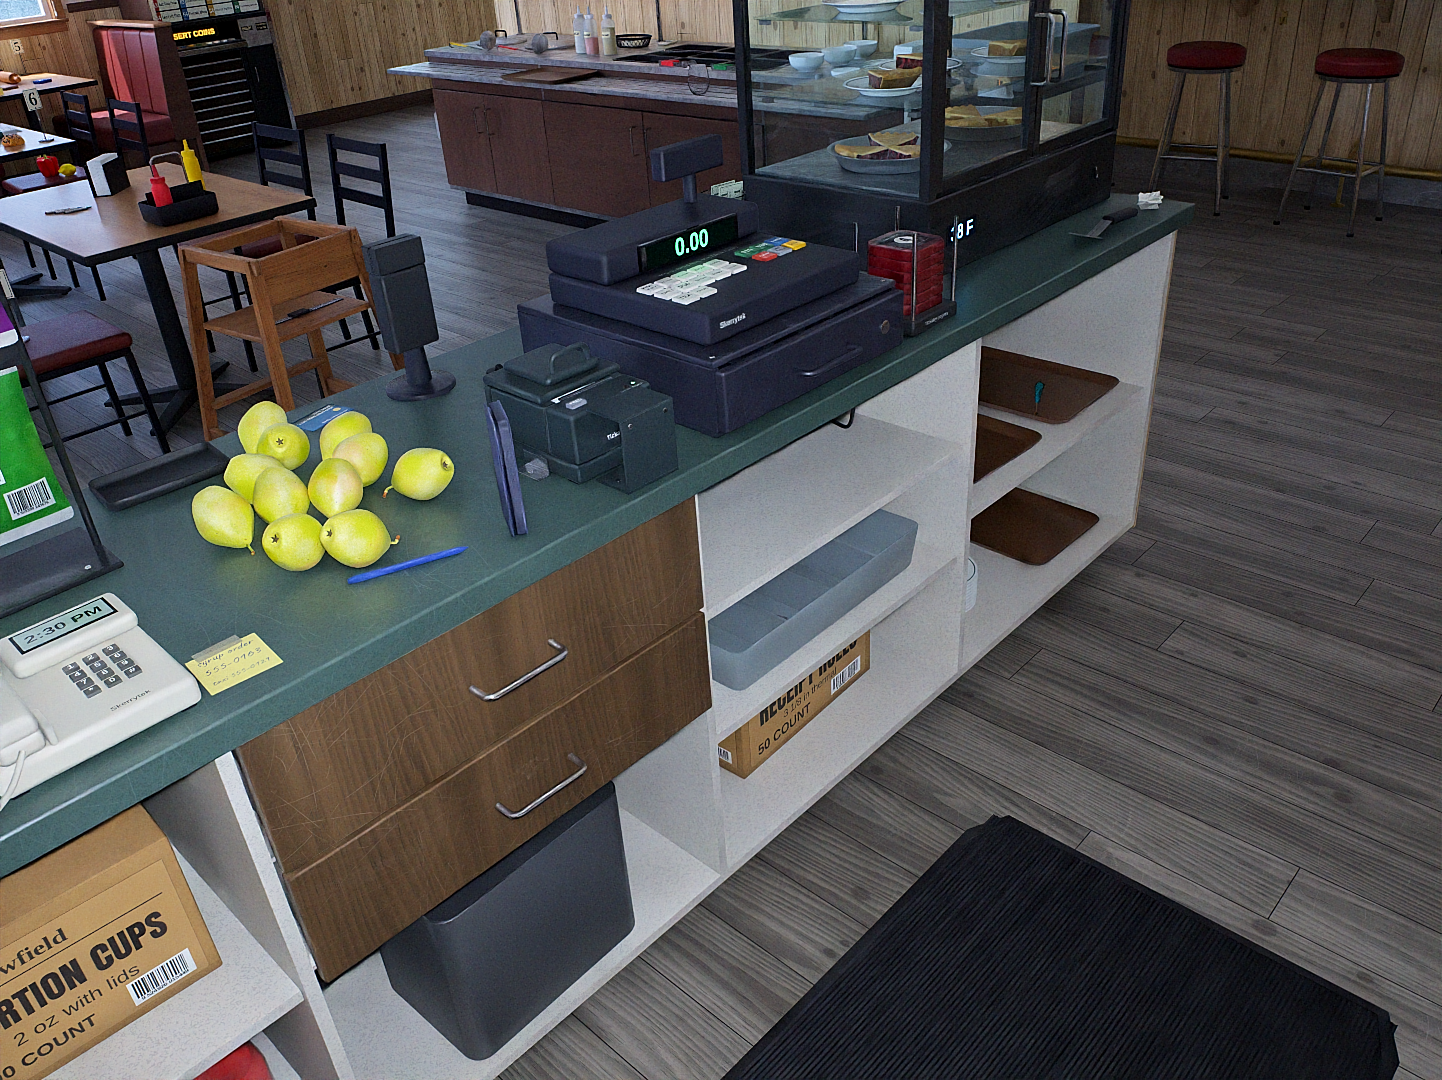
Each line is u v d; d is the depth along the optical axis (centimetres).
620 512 139.9
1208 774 220.0
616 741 155.3
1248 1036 170.3
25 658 109.2
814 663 193.8
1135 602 271.7
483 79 548.7
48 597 129.2
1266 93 570.4
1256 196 573.9
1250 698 238.6
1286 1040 169.2
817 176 216.7
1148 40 599.9
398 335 169.5
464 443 158.7
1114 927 189.8
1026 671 251.5
